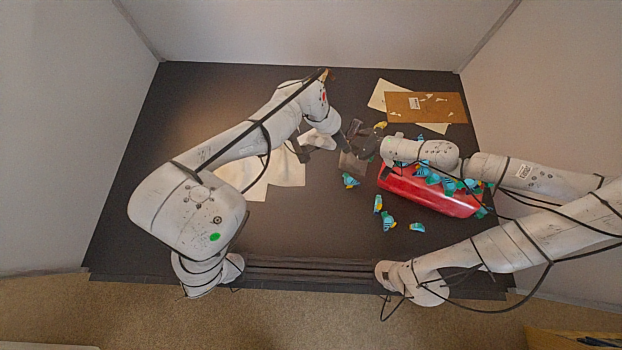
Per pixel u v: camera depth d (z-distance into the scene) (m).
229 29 1.080
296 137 0.643
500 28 0.988
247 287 0.856
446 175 0.583
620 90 0.593
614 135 0.601
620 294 0.576
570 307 1.465
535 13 0.833
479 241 0.478
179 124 1.119
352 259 0.858
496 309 1.458
